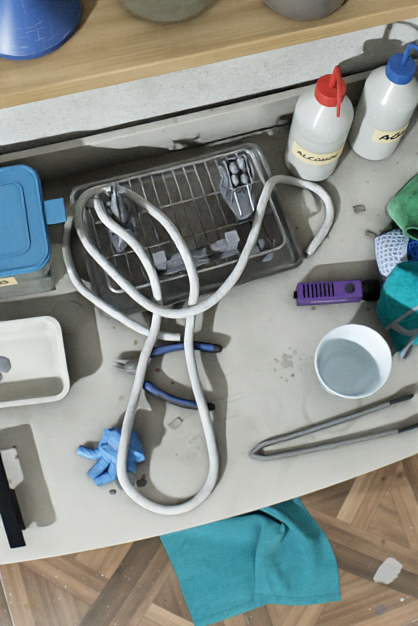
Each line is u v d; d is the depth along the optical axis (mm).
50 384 768
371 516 1307
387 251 855
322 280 864
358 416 749
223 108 937
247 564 1240
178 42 584
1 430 730
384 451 728
